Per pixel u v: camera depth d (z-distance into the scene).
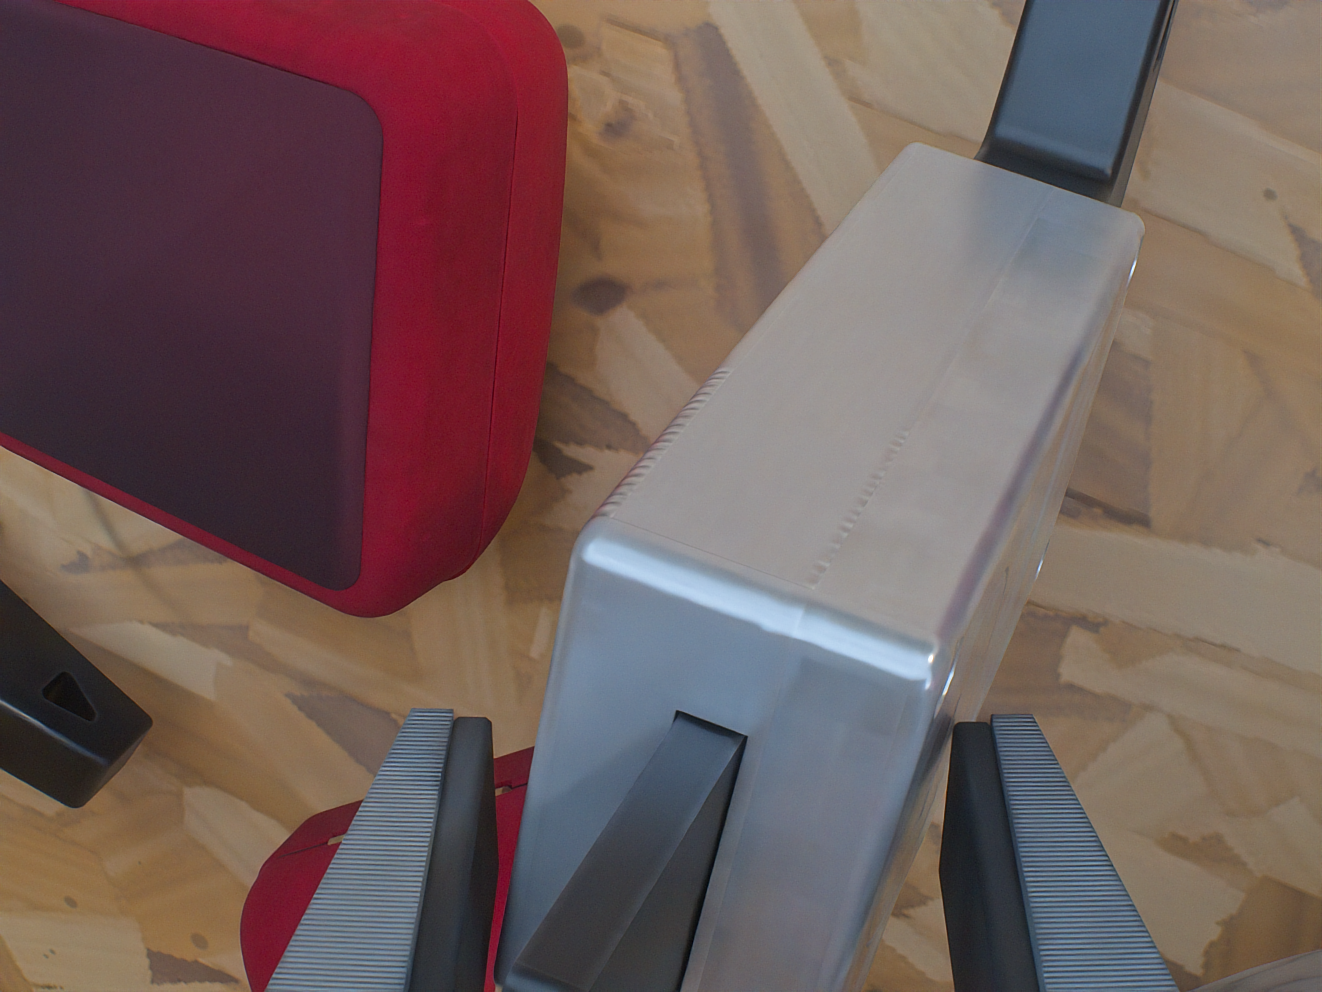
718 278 0.189
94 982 0.267
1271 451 0.177
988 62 0.171
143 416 0.178
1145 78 0.144
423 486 0.168
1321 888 0.195
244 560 0.179
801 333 0.110
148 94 0.162
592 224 0.191
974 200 0.131
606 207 0.190
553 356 0.199
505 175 0.161
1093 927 0.093
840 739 0.090
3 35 0.168
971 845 0.101
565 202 0.191
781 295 0.114
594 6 0.181
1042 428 0.106
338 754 0.232
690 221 0.188
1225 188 0.168
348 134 0.153
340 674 0.226
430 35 0.153
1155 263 0.174
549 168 0.169
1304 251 0.168
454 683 0.221
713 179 0.185
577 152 0.188
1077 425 0.129
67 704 0.223
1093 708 0.195
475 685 0.220
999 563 0.098
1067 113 0.146
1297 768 0.190
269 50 0.154
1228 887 0.198
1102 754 0.197
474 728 0.109
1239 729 0.190
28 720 0.214
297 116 0.155
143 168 0.165
